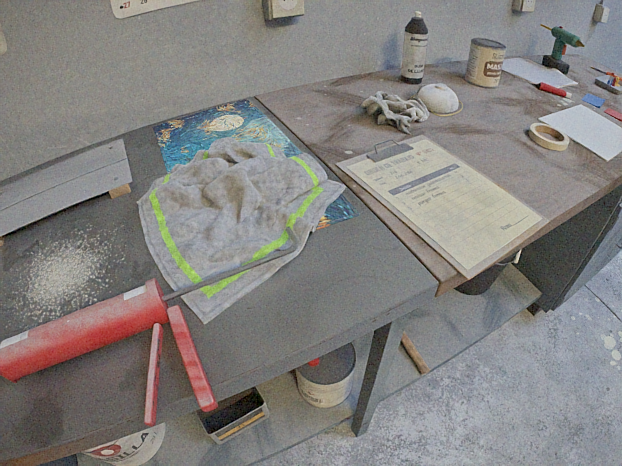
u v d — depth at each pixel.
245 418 0.958
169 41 0.749
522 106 0.892
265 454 0.969
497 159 0.690
